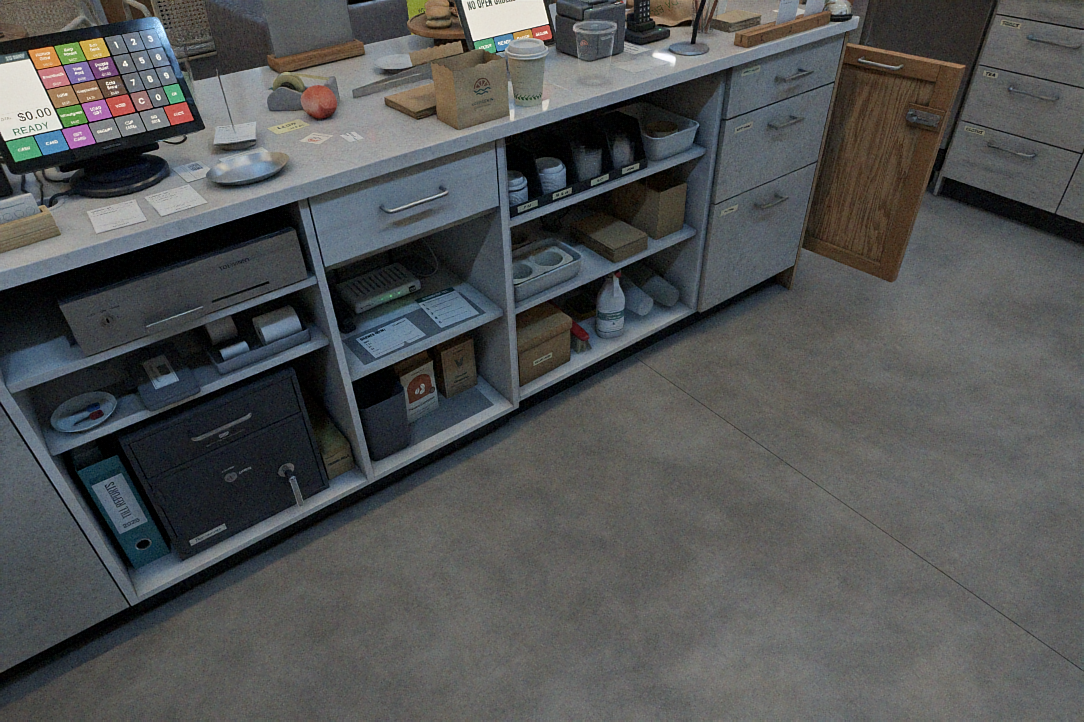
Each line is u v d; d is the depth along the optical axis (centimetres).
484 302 191.2
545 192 185.8
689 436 211.6
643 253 214.5
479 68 149.1
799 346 242.7
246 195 132.0
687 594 171.1
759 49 192.4
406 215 154.8
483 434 214.3
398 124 156.9
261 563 181.7
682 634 163.3
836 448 206.1
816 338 245.8
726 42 195.8
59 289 126.7
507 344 194.3
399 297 194.3
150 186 136.1
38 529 140.1
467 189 160.9
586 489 197.1
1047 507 187.8
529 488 198.0
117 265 132.5
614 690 153.9
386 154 144.6
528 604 170.4
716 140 206.2
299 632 166.6
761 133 213.6
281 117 162.3
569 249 206.2
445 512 192.4
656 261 245.6
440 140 149.3
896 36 307.6
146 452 149.8
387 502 195.7
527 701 152.6
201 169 141.1
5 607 143.9
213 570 178.5
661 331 245.1
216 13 338.6
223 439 159.2
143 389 146.4
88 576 151.6
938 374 229.5
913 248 288.9
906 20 301.9
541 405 223.9
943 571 174.0
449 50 162.2
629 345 238.0
